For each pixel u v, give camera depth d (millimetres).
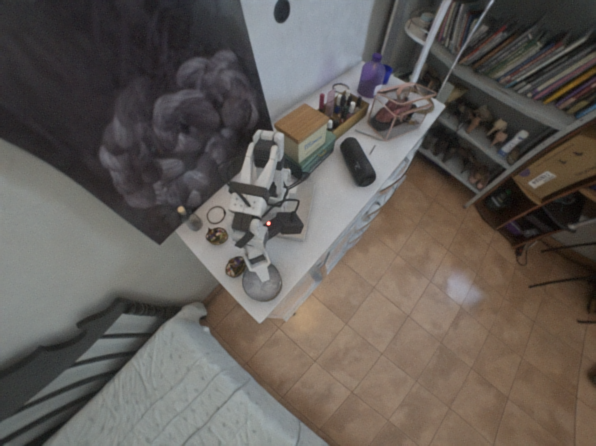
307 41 615
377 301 1504
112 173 385
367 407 1232
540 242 1663
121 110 337
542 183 1204
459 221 1742
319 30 614
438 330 1413
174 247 859
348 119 698
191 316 1135
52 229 414
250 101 556
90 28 258
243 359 1354
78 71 268
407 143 735
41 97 258
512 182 1561
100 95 300
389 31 918
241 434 792
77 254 498
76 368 748
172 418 804
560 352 1320
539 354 1314
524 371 1274
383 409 1223
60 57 253
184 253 941
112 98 315
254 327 1437
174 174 509
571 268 1567
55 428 823
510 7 993
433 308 1475
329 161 698
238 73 479
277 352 1377
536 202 1263
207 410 828
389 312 1473
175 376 880
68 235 451
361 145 726
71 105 280
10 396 546
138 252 703
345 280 1563
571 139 993
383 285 1547
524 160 1156
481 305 1468
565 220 1211
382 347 1383
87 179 350
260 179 365
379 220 1742
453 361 1323
